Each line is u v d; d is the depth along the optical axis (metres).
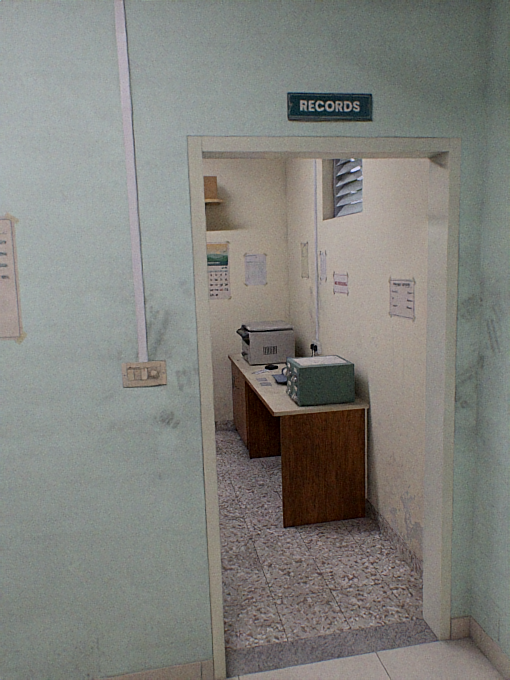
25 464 1.956
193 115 1.893
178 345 1.998
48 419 1.948
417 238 2.680
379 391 3.254
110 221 1.891
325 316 4.191
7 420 1.922
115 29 1.808
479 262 2.179
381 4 1.960
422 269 2.649
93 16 1.790
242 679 2.222
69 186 1.850
